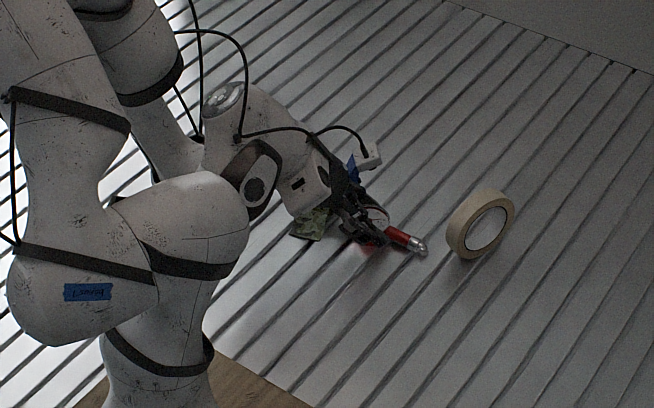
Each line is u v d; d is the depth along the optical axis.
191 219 0.934
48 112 0.889
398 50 1.822
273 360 1.302
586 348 1.304
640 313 1.347
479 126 1.654
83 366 1.293
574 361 1.289
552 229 1.471
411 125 1.658
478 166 1.579
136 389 1.025
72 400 1.253
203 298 0.978
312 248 1.449
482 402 1.244
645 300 1.380
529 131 1.643
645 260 1.421
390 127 1.656
